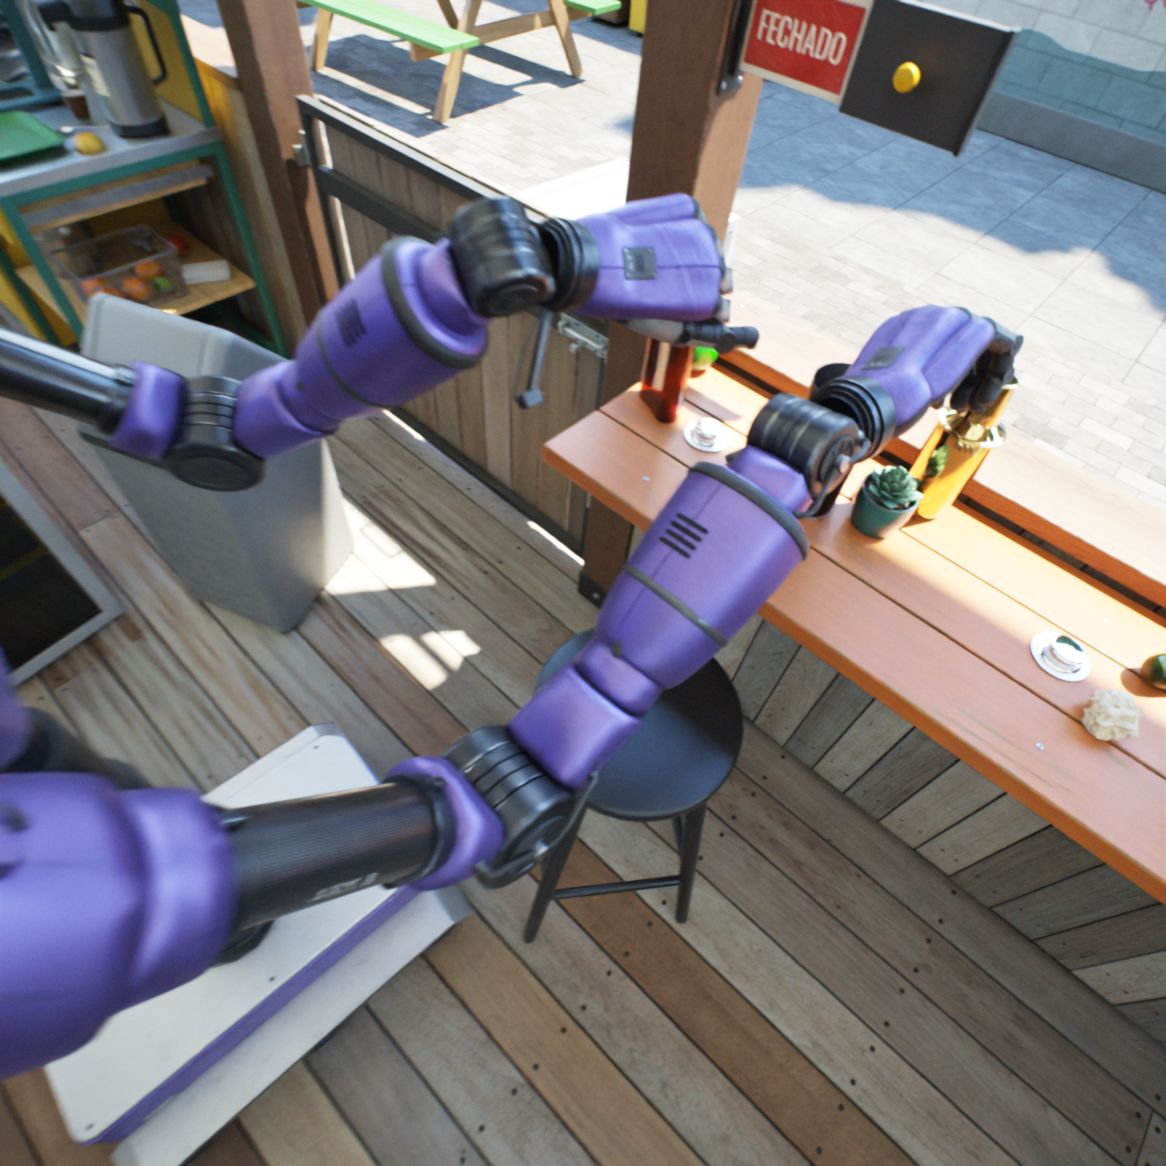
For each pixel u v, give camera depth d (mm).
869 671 836
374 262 660
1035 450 1045
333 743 1424
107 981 294
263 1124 1252
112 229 2342
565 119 4376
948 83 785
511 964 1444
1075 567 983
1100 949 1396
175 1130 1108
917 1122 1325
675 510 637
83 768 735
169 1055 1083
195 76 1782
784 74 903
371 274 656
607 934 1493
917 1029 1423
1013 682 841
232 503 1491
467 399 2045
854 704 1497
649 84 1002
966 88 777
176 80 1861
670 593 612
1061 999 1476
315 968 1212
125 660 1810
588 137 4221
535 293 653
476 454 2201
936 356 692
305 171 1895
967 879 1567
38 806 298
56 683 1755
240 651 1852
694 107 975
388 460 2345
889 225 3772
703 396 1145
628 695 633
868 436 674
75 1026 289
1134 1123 1346
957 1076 1376
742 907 1547
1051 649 853
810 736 1680
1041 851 1352
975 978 1490
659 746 985
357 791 495
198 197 2380
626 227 714
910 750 1452
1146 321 3332
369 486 2264
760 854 1635
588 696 627
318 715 1757
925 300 3295
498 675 1868
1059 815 749
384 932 1310
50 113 1868
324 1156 1231
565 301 695
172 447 800
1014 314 3274
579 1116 1294
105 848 305
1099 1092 1375
